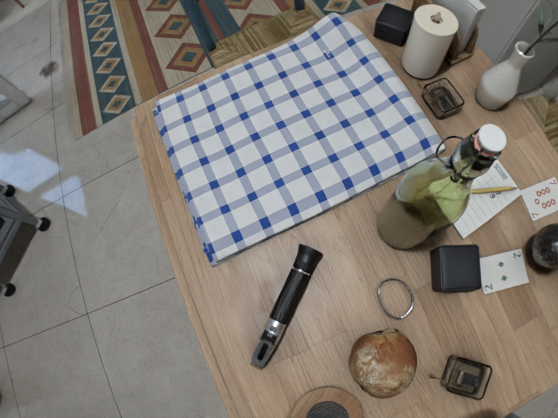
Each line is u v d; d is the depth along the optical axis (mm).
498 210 490
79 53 1783
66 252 1420
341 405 449
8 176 1614
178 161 582
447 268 443
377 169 526
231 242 528
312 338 488
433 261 478
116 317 1302
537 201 487
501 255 475
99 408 1200
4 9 2171
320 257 500
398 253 504
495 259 475
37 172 1580
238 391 480
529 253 468
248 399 474
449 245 453
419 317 472
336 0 1600
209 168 571
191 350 1225
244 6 1673
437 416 425
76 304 1343
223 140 587
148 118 642
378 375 404
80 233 1435
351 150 547
